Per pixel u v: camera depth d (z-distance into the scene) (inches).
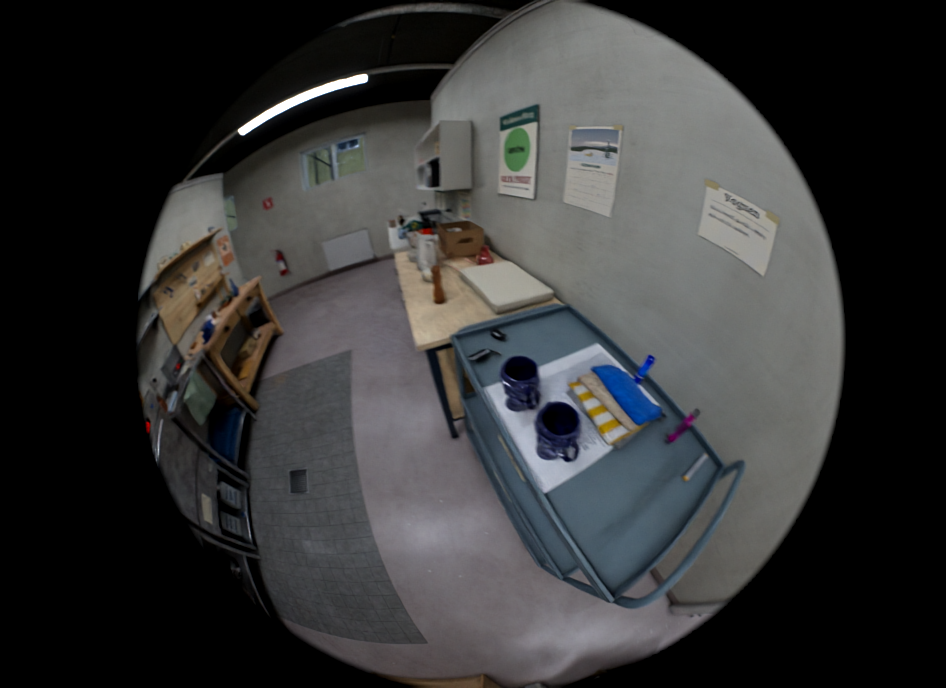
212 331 28.53
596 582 7.50
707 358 15.98
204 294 31.98
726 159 5.90
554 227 33.41
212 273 38.01
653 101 8.12
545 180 30.46
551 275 38.66
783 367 6.56
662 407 19.42
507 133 32.17
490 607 20.82
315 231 109.03
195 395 16.70
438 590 23.63
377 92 61.85
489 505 40.23
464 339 27.77
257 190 62.40
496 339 27.82
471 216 63.52
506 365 19.57
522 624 16.56
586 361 25.00
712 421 15.51
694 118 5.72
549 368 24.24
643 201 17.66
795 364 4.96
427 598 21.56
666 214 15.82
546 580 25.63
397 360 72.90
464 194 62.80
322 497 35.56
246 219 68.86
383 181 111.66
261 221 78.69
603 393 19.50
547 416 17.30
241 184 48.98
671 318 19.70
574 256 31.75
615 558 9.14
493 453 29.56
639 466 14.99
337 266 130.05
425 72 54.84
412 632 12.51
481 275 41.16
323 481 38.97
